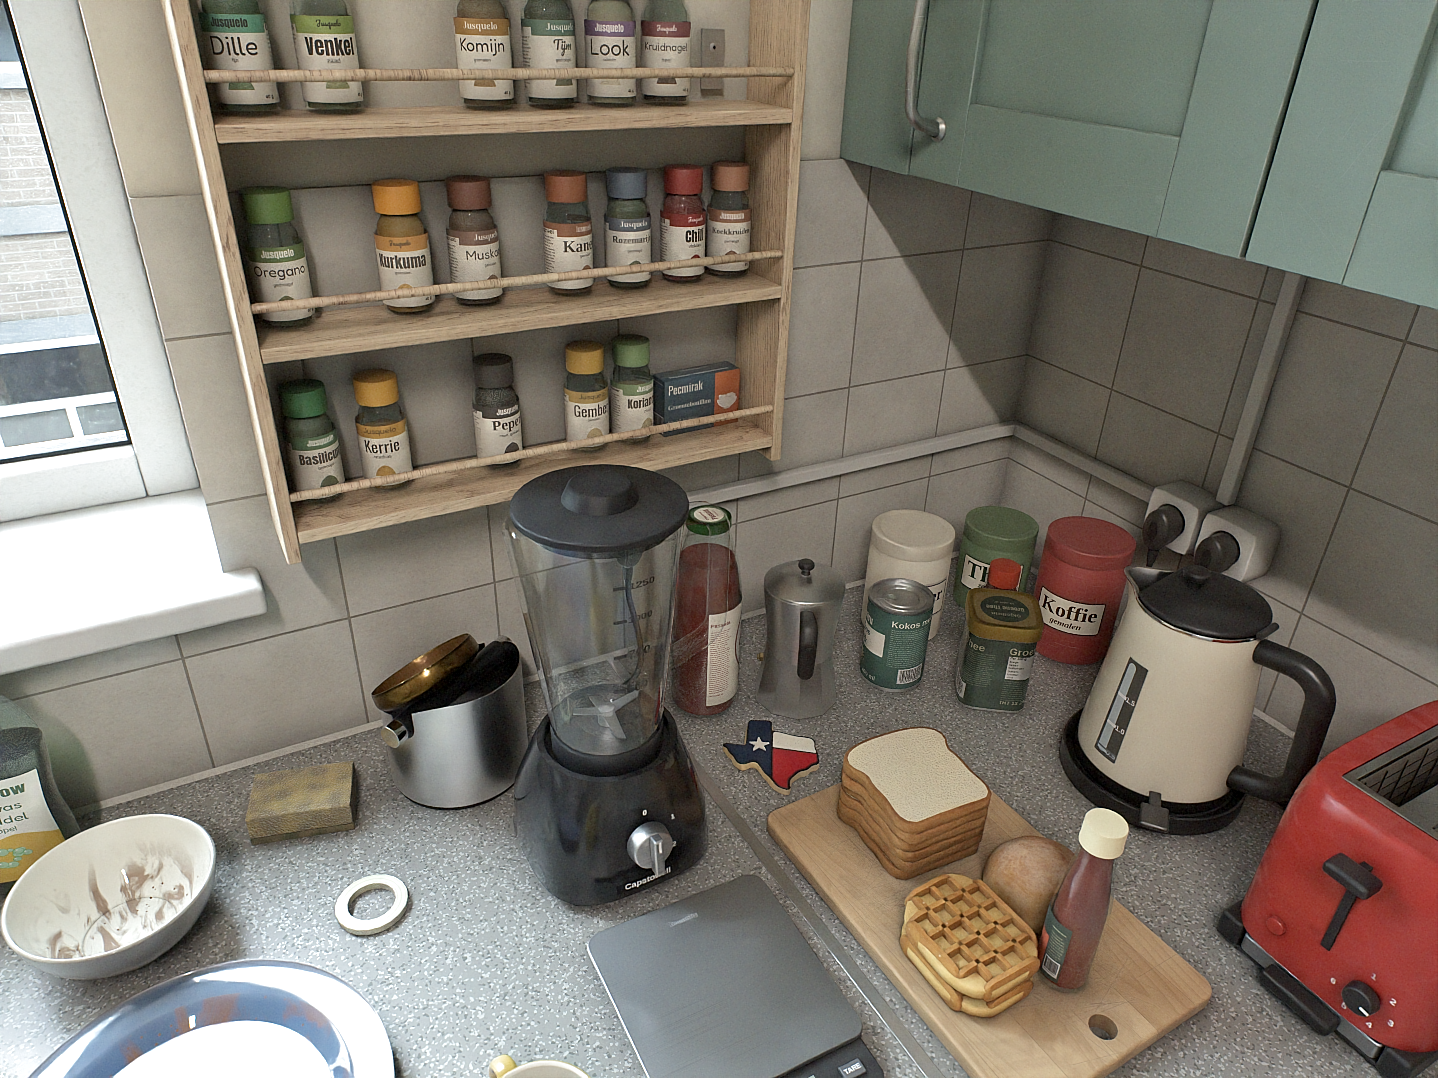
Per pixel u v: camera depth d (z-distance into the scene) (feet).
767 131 3.070
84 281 3.094
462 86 2.620
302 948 2.682
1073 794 3.299
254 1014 2.466
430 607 3.388
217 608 2.876
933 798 2.856
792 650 3.484
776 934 2.698
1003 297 4.093
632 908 2.834
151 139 2.440
